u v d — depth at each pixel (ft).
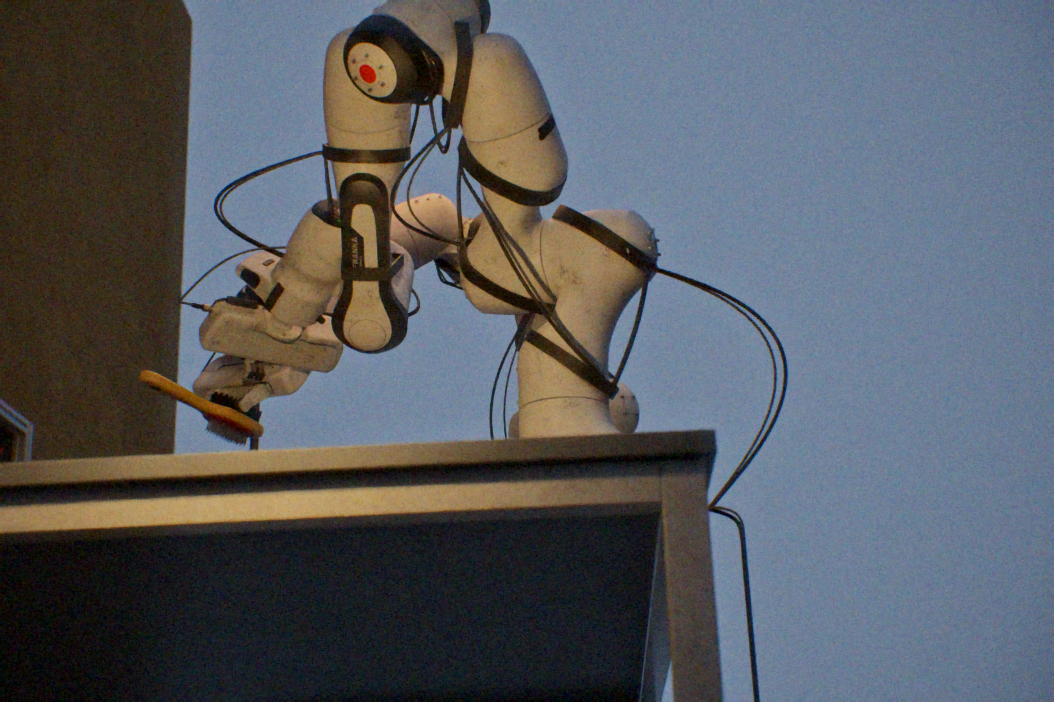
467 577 5.782
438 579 5.802
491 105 5.905
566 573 5.765
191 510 4.299
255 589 5.869
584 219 6.174
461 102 5.932
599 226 6.135
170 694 8.657
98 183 14.665
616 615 6.674
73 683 8.087
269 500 4.293
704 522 4.188
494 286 6.298
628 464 4.255
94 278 14.403
